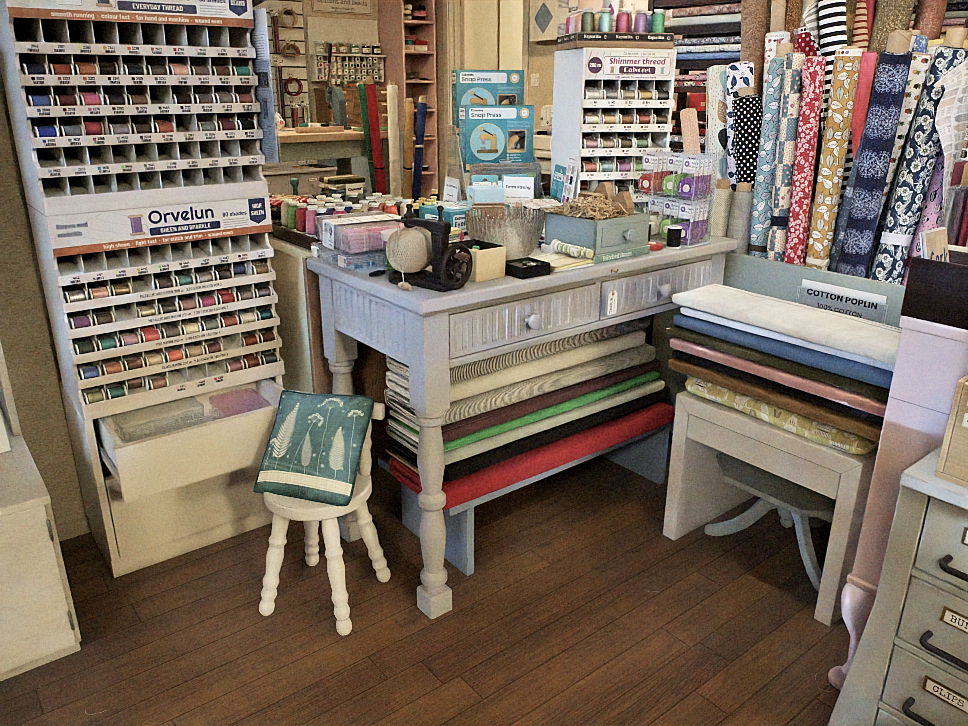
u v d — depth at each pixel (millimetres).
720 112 2333
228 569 1879
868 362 1519
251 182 1738
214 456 1685
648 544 1990
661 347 2464
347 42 6369
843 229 2005
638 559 1927
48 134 1464
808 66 1881
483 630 1672
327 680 1528
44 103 1446
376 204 1916
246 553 1944
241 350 1834
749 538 2017
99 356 1632
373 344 1651
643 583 1833
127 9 1484
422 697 1487
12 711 1442
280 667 1561
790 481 1856
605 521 2096
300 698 1482
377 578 1848
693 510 2025
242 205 1736
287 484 1610
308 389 2030
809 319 1649
